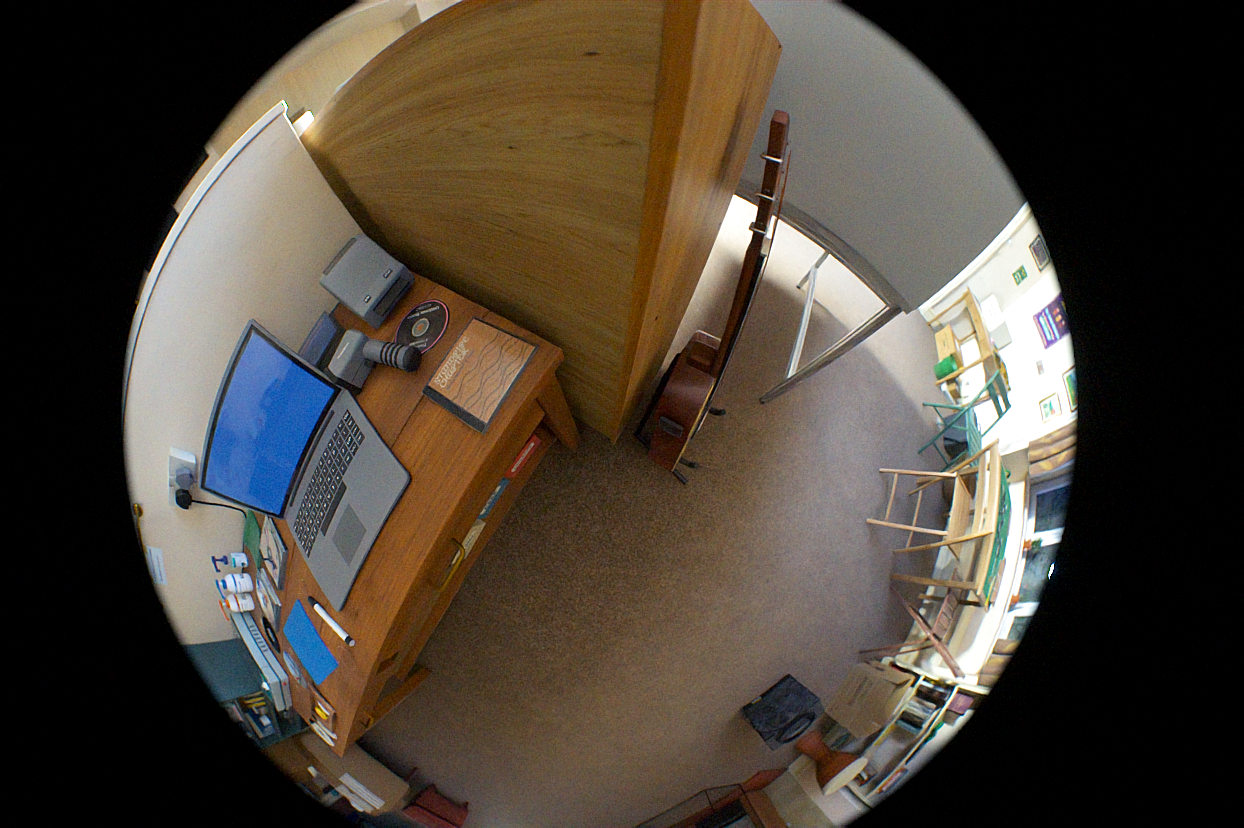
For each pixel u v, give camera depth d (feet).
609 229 0.653
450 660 2.693
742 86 0.315
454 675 2.611
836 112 0.452
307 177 0.577
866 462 3.388
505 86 0.300
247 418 0.616
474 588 3.055
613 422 2.564
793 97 0.547
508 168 0.573
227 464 0.504
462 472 1.095
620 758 2.121
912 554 2.775
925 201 0.437
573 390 2.398
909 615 2.318
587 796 1.661
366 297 1.156
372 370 1.240
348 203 1.183
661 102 0.267
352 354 1.040
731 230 4.714
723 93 0.291
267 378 0.689
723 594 3.001
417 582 1.001
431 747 1.913
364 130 0.444
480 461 1.107
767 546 3.149
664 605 2.997
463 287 1.649
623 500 3.379
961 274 2.222
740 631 2.819
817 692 2.214
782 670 2.519
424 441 1.131
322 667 0.668
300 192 0.606
